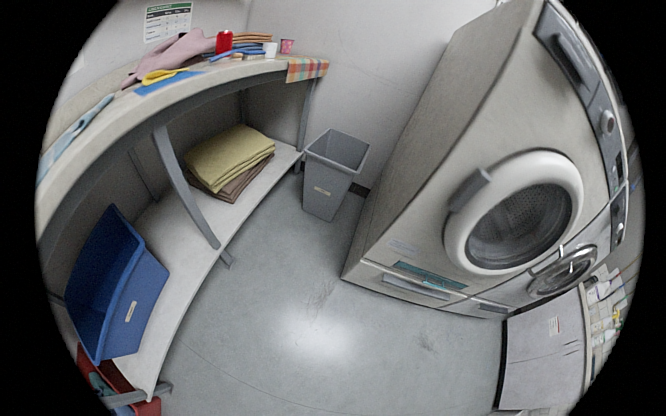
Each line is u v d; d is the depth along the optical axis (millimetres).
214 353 502
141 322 271
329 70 803
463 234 365
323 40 665
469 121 243
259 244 946
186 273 527
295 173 1386
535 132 169
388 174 859
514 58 106
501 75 145
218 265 788
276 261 917
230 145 776
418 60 623
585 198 140
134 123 125
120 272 330
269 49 423
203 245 630
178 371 339
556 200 217
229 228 725
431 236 474
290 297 818
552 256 321
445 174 327
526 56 87
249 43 521
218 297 688
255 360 560
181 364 375
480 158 269
